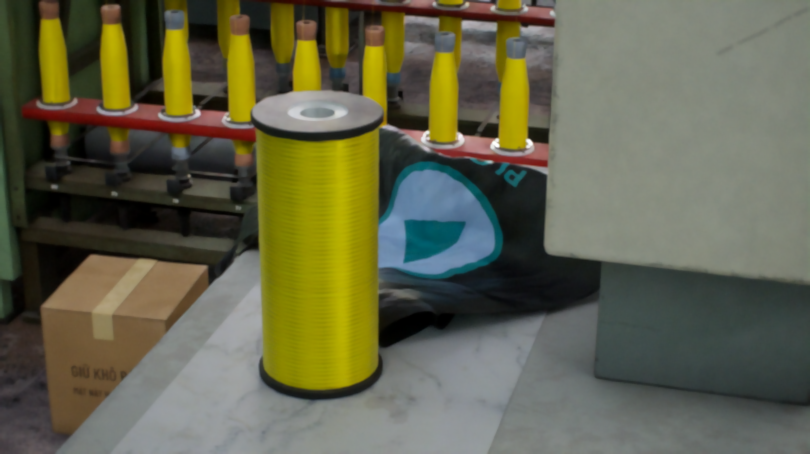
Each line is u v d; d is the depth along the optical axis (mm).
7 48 3687
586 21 834
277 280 923
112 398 946
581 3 831
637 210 869
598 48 838
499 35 4191
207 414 925
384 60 3505
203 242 3803
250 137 3620
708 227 861
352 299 926
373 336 955
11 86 3726
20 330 3947
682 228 865
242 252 1171
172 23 3596
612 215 874
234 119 3640
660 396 953
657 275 935
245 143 3664
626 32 830
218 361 990
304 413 928
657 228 870
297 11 6288
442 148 3502
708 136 840
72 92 4135
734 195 849
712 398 951
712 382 953
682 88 834
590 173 868
